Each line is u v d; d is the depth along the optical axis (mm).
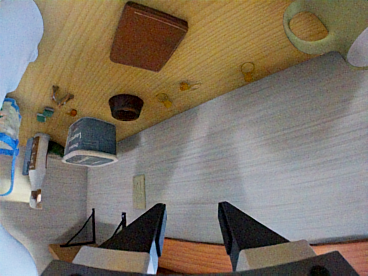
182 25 219
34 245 601
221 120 430
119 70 316
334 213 236
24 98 345
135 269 52
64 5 173
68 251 577
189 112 505
